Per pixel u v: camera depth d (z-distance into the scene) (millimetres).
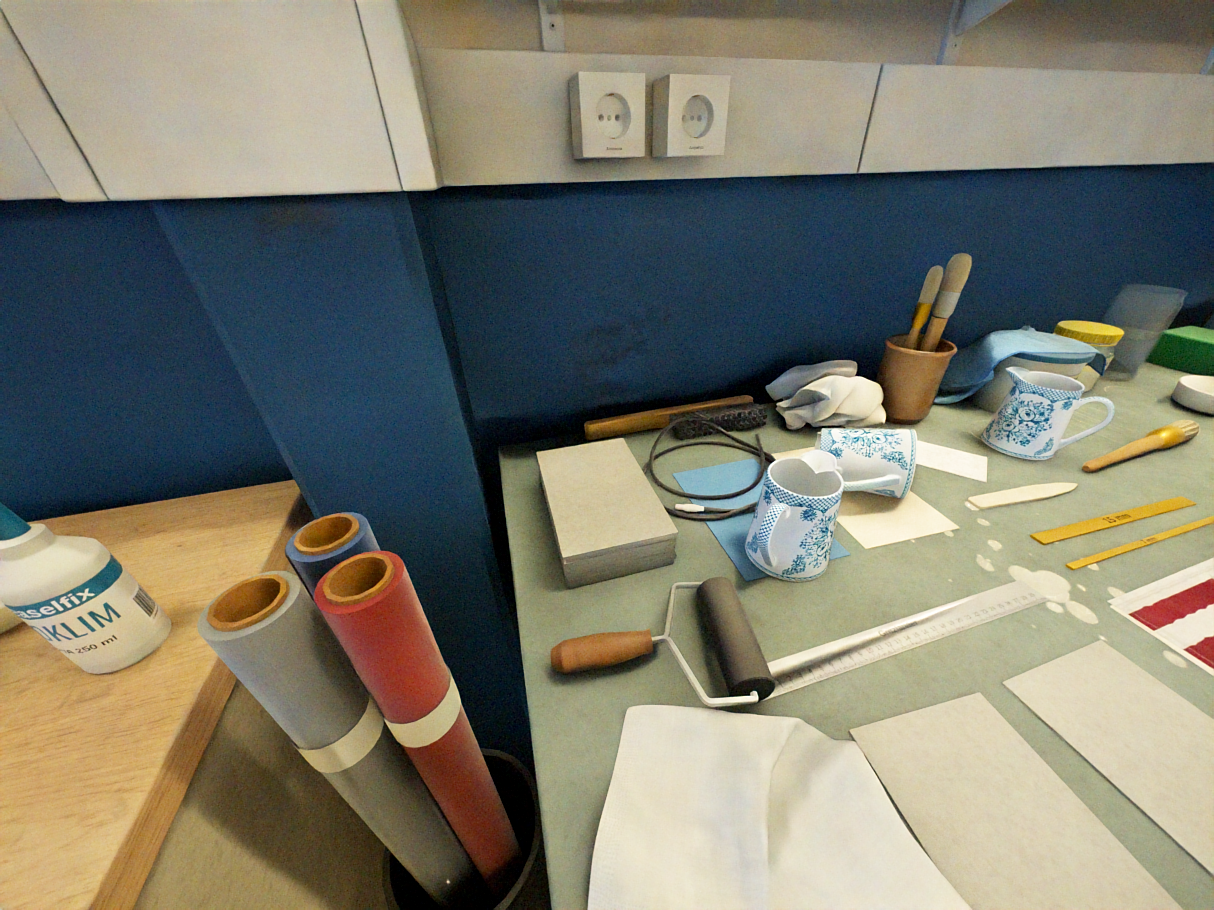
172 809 323
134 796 303
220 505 572
